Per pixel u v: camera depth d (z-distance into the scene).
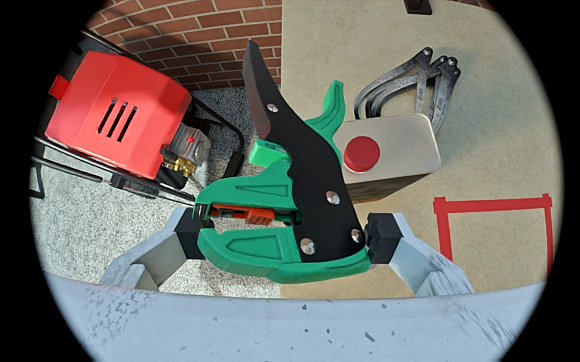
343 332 0.053
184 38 1.005
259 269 0.082
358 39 0.482
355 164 0.209
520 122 0.424
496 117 0.429
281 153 0.117
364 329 0.053
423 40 0.475
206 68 1.222
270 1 0.849
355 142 0.214
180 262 0.095
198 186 1.285
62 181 1.352
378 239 0.094
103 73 0.731
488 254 0.377
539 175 0.399
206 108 1.059
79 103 0.711
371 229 0.103
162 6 0.823
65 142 0.685
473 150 0.418
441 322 0.054
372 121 0.238
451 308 0.058
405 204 0.405
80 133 0.690
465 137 0.424
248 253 0.081
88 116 0.701
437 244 0.387
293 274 0.083
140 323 0.051
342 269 0.095
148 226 1.254
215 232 0.079
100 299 0.055
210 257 0.083
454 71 0.416
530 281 0.359
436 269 0.079
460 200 0.400
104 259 1.228
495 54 0.461
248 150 1.312
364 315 0.056
